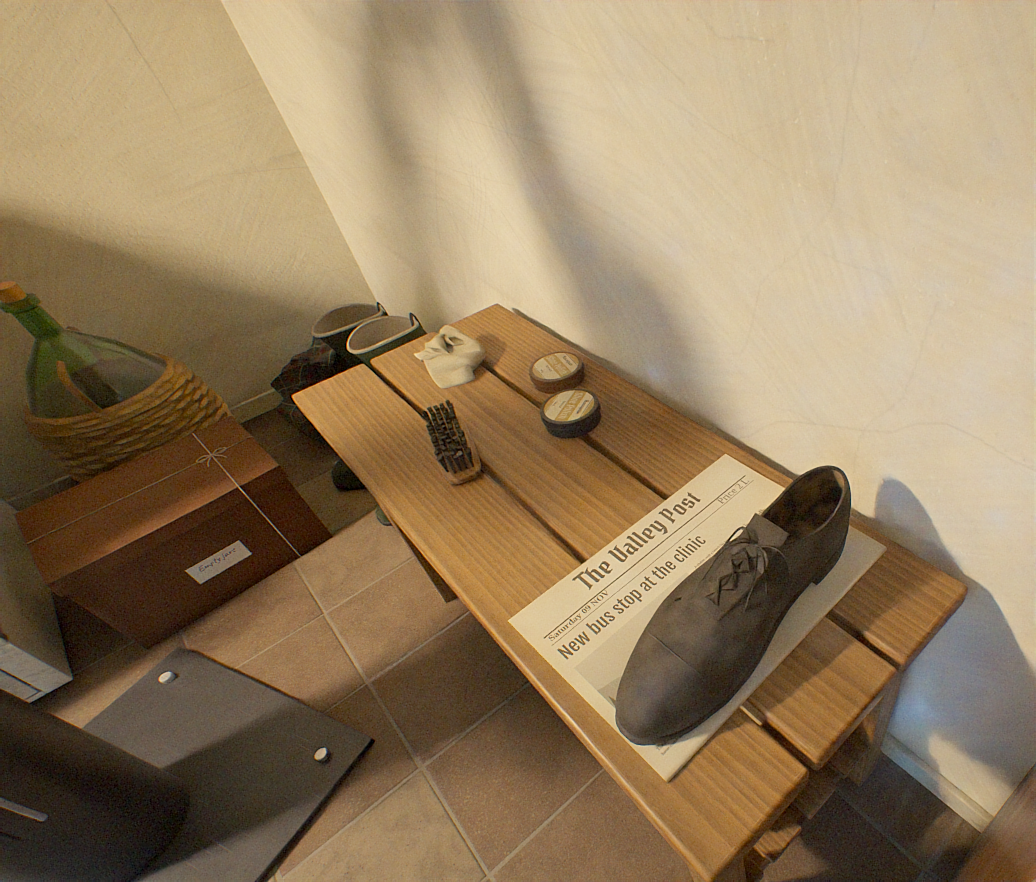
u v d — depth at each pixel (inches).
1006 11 12.82
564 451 28.54
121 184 49.51
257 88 52.25
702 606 18.73
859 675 19.80
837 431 23.82
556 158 27.39
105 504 42.89
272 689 40.93
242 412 62.14
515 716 38.49
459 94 30.41
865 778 34.05
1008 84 13.47
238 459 45.49
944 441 20.25
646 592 22.45
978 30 13.34
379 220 50.42
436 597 45.41
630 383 32.03
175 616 44.17
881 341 19.88
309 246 59.86
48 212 47.67
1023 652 23.00
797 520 23.14
